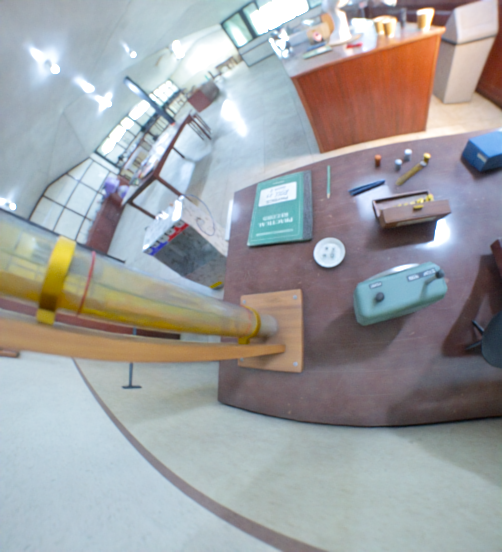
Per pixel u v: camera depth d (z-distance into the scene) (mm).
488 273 215
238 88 4286
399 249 354
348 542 62
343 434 275
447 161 306
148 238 1202
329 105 1131
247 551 64
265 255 552
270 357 425
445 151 312
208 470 180
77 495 75
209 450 235
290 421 369
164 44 3104
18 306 650
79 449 138
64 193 4040
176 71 7712
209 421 354
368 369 321
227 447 251
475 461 88
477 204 247
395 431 234
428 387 237
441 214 260
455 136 293
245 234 623
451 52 543
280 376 417
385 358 309
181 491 129
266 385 427
